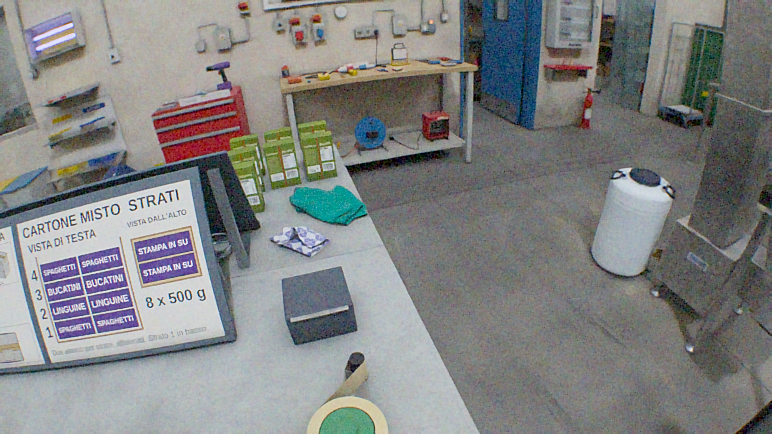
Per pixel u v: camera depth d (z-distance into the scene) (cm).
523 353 148.5
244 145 118.0
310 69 297.4
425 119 322.6
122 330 57.1
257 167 109.6
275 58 283.7
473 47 519.9
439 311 175.7
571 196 262.2
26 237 52.3
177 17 241.1
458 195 274.5
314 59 293.9
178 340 59.6
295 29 269.7
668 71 412.0
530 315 167.1
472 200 266.7
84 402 48.1
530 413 123.2
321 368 56.8
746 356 119.1
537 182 285.1
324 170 117.5
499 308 173.5
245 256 79.4
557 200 258.5
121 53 239.0
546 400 126.9
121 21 226.3
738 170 108.4
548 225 231.5
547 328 158.7
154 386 52.7
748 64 92.3
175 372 55.6
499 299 178.8
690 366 124.5
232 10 252.7
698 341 134.5
